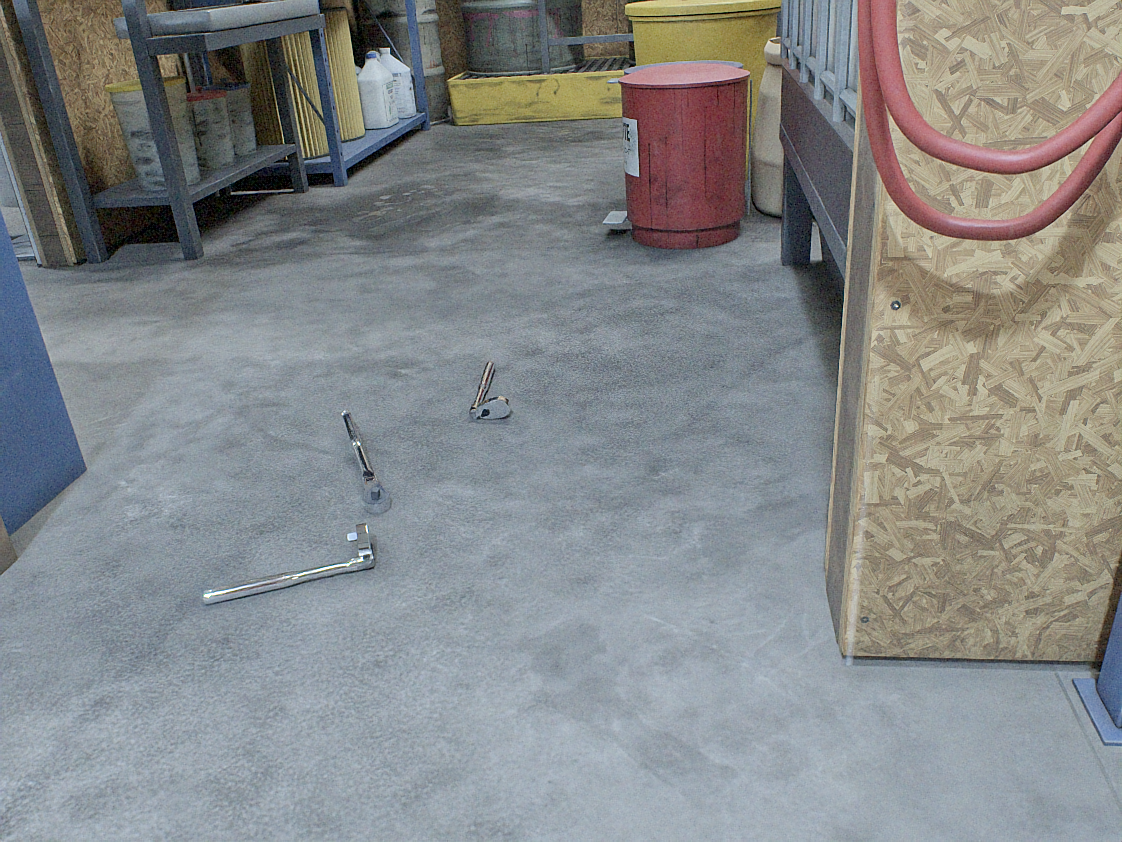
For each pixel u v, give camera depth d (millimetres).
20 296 1233
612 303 1873
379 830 754
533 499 1209
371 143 3412
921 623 858
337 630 993
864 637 875
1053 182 669
